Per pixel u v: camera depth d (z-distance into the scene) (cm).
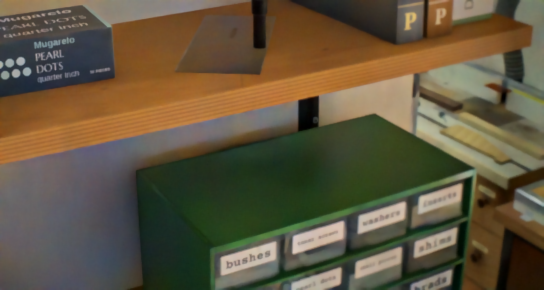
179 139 80.1
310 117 84.6
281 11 74.8
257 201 68.9
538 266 244.8
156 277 75.5
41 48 57.5
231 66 61.1
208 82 58.4
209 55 63.8
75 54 58.5
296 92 59.0
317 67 60.1
